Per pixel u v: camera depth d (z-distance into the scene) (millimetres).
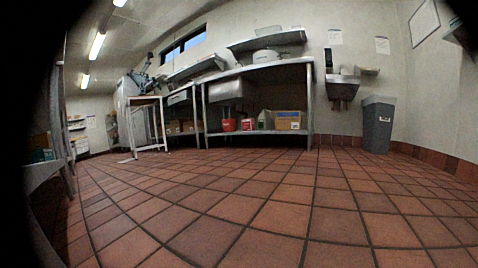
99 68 1942
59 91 362
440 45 468
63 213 275
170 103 1717
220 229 342
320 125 1866
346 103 1596
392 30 996
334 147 1666
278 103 1964
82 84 2007
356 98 1568
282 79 1598
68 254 142
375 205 409
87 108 2978
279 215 400
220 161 1064
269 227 351
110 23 926
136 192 539
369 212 379
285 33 1349
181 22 1785
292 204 455
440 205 333
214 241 300
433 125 852
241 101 1749
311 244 288
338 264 229
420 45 719
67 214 279
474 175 411
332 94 1475
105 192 525
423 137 1032
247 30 1679
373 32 1124
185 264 231
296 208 431
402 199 420
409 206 370
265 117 1703
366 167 833
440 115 733
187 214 399
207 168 891
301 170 795
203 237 310
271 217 392
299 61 1065
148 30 1637
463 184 457
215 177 720
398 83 1264
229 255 264
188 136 2779
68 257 135
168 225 341
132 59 2394
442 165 757
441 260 156
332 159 1048
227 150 1572
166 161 1194
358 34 1219
